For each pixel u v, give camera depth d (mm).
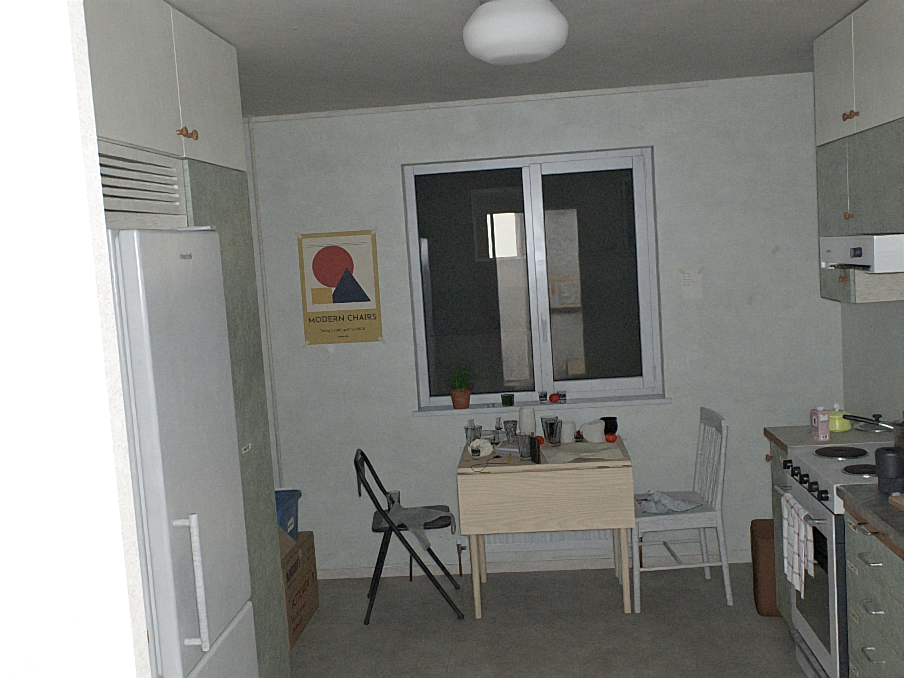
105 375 872
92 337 867
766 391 5048
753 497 5109
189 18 2937
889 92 3187
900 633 2729
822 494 3253
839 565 3228
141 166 2553
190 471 2500
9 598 853
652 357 5175
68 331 868
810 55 4386
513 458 4651
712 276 5011
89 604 893
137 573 914
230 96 3298
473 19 2841
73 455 880
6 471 854
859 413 4777
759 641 4155
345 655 4301
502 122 5019
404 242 5123
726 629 4302
